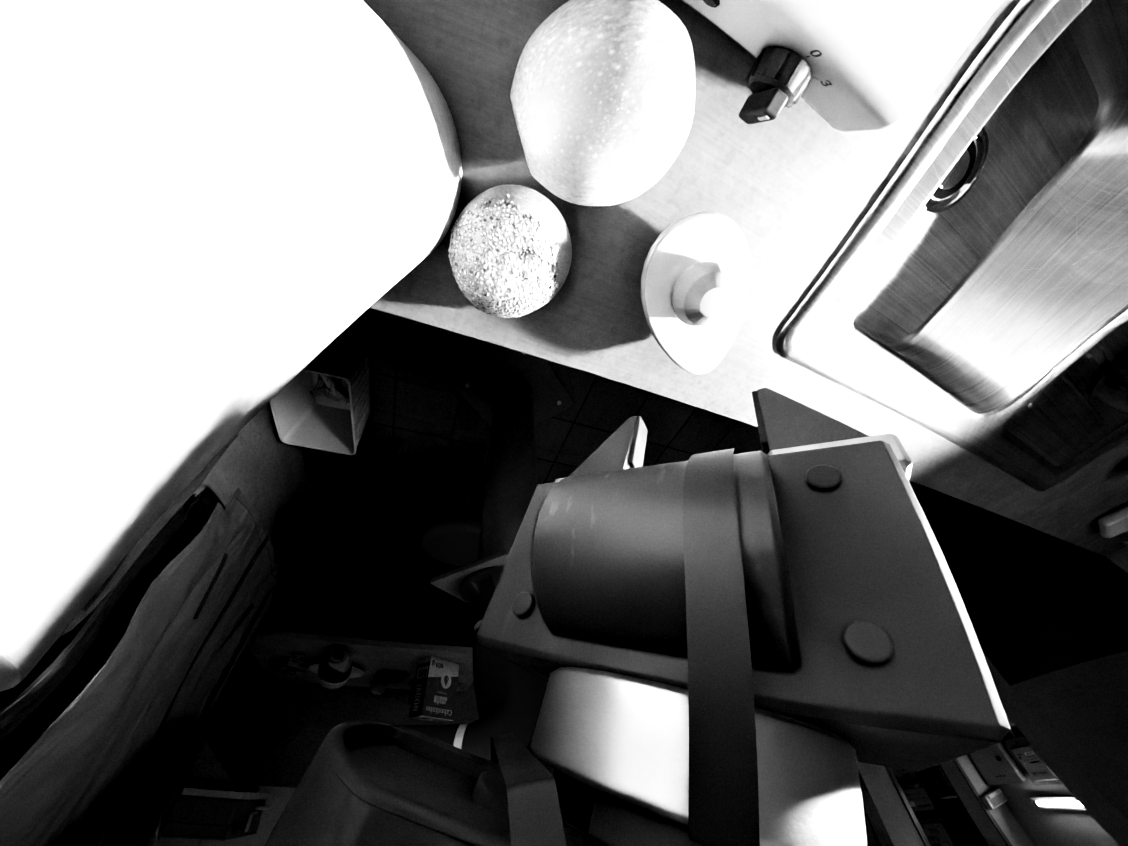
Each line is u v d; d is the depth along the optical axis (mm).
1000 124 258
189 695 625
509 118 160
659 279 194
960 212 316
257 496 1070
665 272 191
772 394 111
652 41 97
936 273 364
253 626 849
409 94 93
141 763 489
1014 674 1420
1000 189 297
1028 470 414
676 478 60
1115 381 280
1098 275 259
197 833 721
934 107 155
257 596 888
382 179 76
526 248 175
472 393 1287
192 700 646
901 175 178
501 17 133
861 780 1824
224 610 724
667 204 192
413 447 1464
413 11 129
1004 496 461
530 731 439
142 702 489
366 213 71
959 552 1787
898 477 54
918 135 165
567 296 226
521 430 1015
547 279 189
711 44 142
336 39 53
